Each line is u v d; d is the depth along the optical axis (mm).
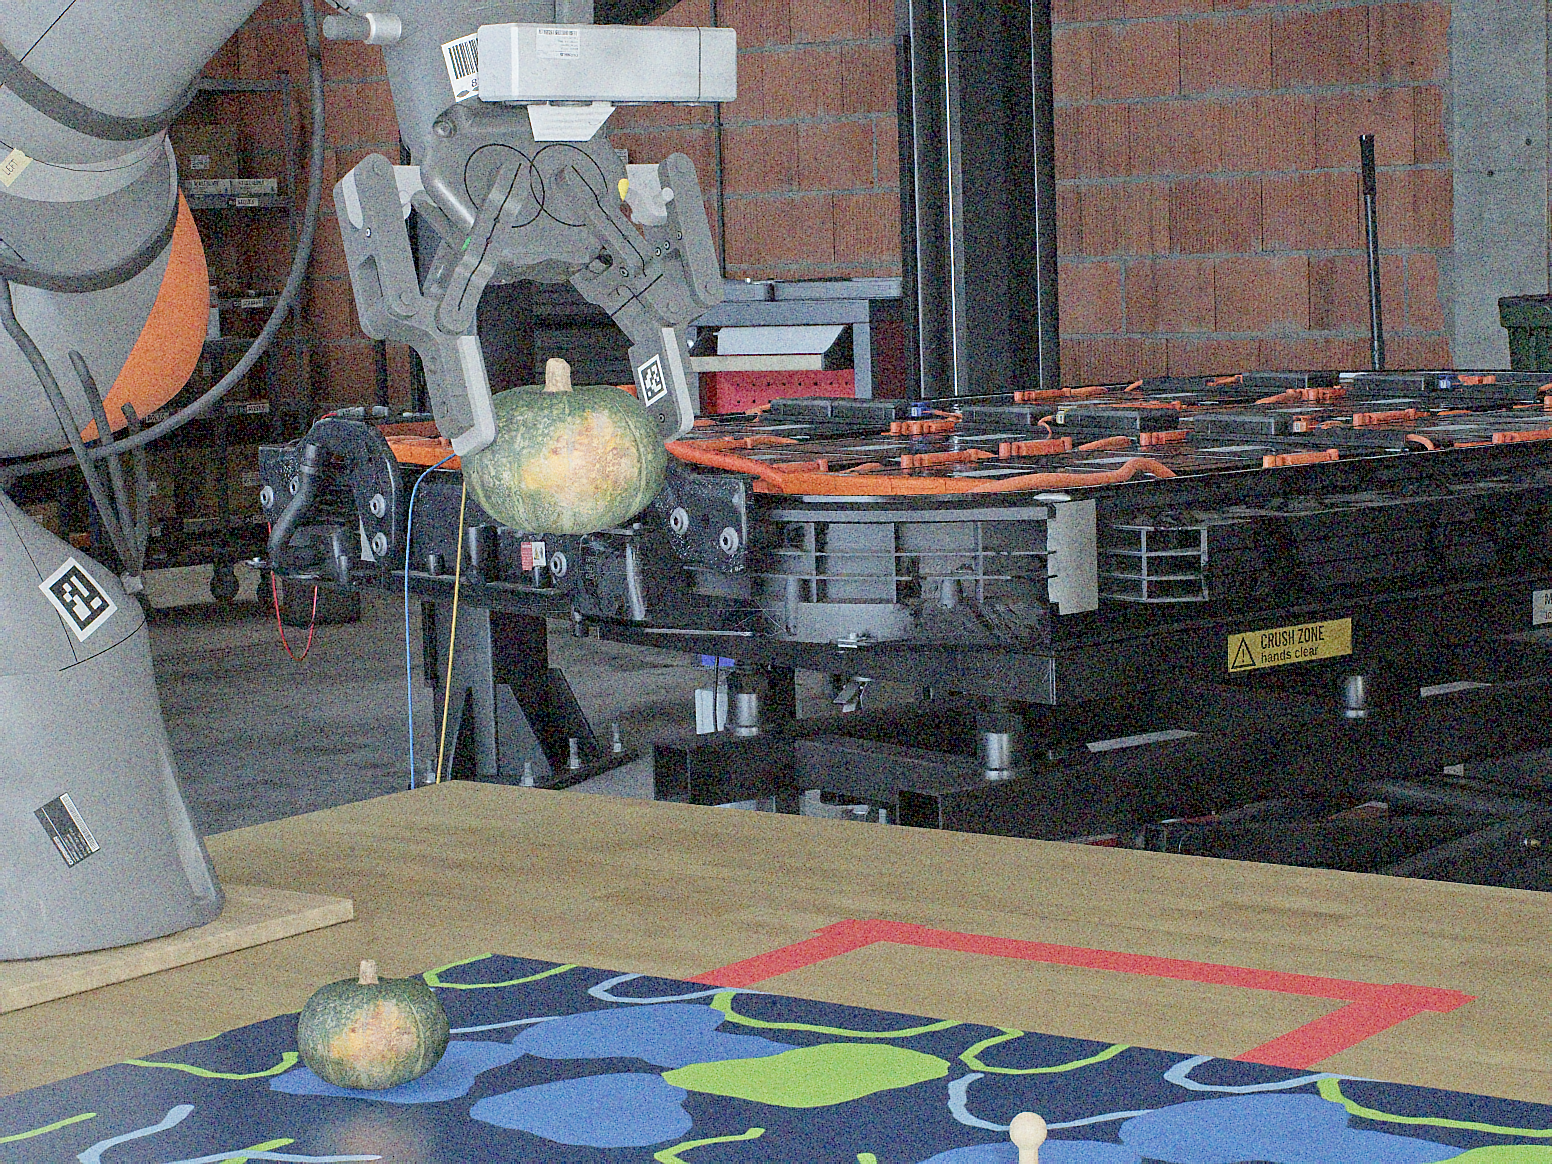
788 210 11256
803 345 7069
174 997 1773
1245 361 10210
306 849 2190
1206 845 3804
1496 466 3474
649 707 7871
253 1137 1486
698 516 3197
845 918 1914
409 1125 1498
